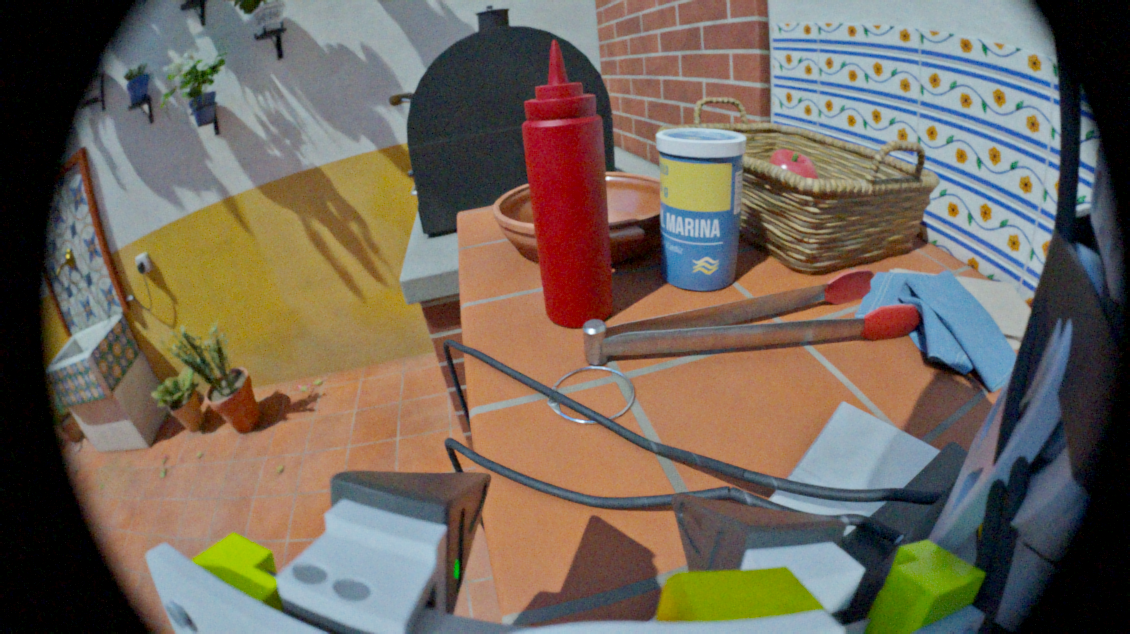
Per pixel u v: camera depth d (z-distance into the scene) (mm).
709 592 52
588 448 233
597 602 154
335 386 1663
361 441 1386
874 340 285
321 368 1721
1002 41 228
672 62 948
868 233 367
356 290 1612
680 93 958
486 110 740
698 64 842
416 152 740
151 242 1171
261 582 52
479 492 108
